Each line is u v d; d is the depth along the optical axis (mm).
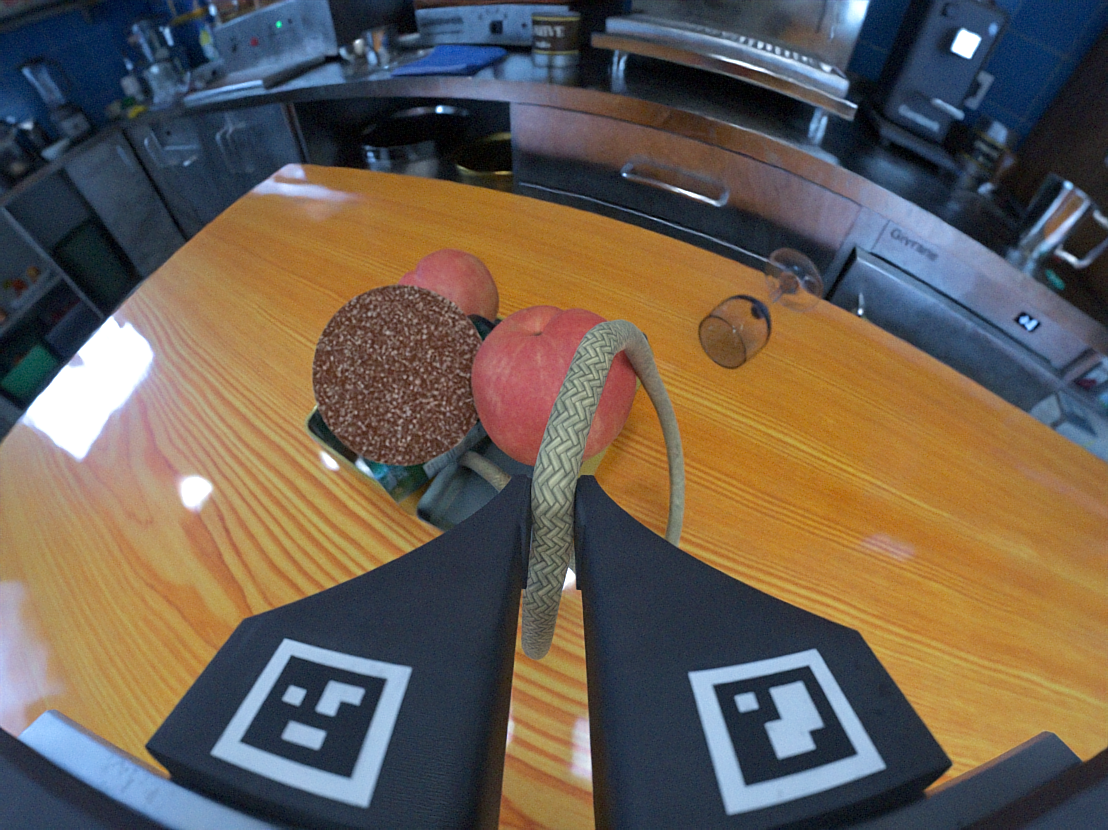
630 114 455
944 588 248
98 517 267
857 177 366
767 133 401
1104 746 128
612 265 466
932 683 202
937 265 405
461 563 63
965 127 537
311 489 311
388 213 536
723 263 479
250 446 330
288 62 748
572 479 93
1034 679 180
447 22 613
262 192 622
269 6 642
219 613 240
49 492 272
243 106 694
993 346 393
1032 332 358
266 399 360
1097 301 292
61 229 1217
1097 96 280
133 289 1465
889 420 353
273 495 305
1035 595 224
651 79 505
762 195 467
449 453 239
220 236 544
